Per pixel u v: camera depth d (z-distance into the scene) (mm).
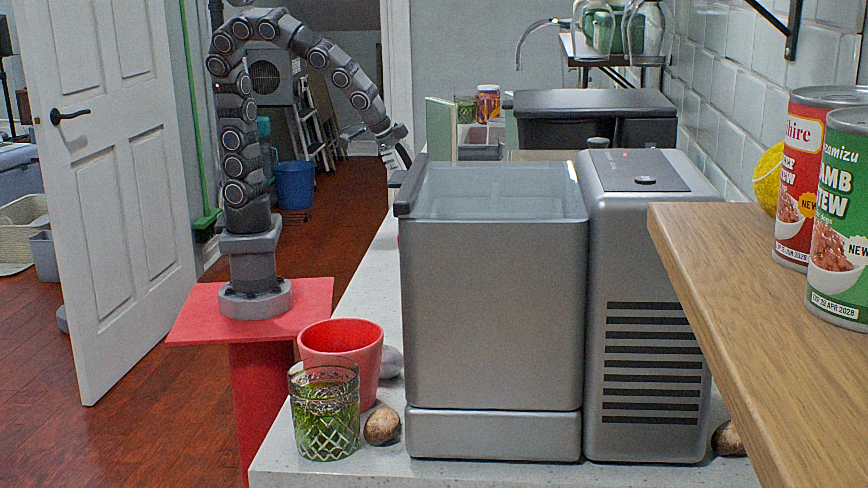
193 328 1823
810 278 484
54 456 2663
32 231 4339
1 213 4672
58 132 2711
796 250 544
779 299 504
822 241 468
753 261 567
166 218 3497
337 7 6089
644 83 2051
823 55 817
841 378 409
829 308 468
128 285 3195
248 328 1816
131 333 3214
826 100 508
